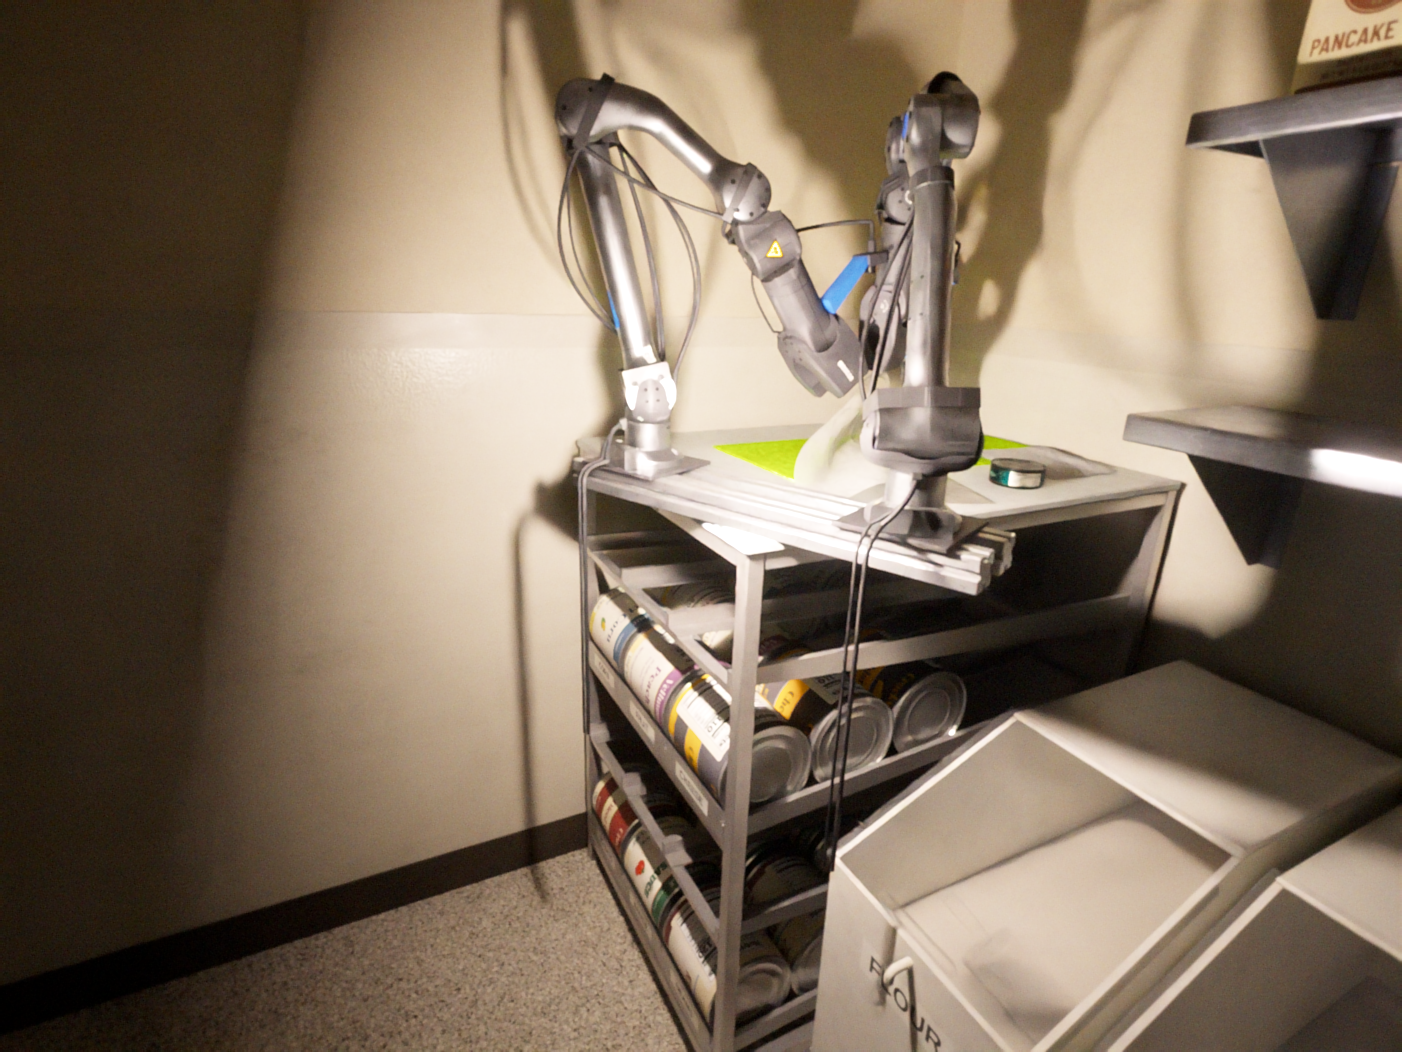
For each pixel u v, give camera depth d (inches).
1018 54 57.78
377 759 57.56
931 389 30.35
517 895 63.72
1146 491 48.01
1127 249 51.90
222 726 51.60
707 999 46.31
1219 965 30.65
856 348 42.48
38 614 44.86
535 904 62.87
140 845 51.43
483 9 46.22
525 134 49.39
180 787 51.51
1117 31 50.79
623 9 49.90
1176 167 48.40
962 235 64.72
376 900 60.87
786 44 55.77
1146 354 51.28
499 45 47.19
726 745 41.17
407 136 46.35
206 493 47.04
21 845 48.08
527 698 62.07
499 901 63.04
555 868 66.78
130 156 40.68
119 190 40.88
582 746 66.07
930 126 31.61
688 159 37.05
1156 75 48.85
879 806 60.34
